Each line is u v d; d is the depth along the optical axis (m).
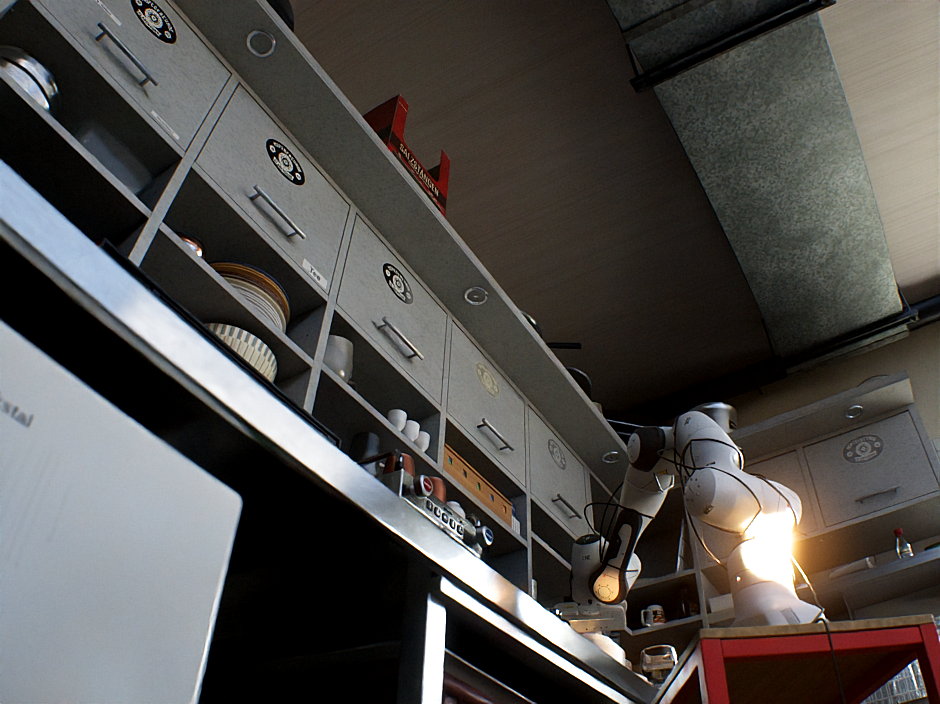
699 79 1.974
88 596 0.533
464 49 2.194
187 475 0.671
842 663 1.097
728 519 1.319
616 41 2.157
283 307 1.554
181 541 0.636
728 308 2.941
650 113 2.331
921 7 1.990
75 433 0.579
